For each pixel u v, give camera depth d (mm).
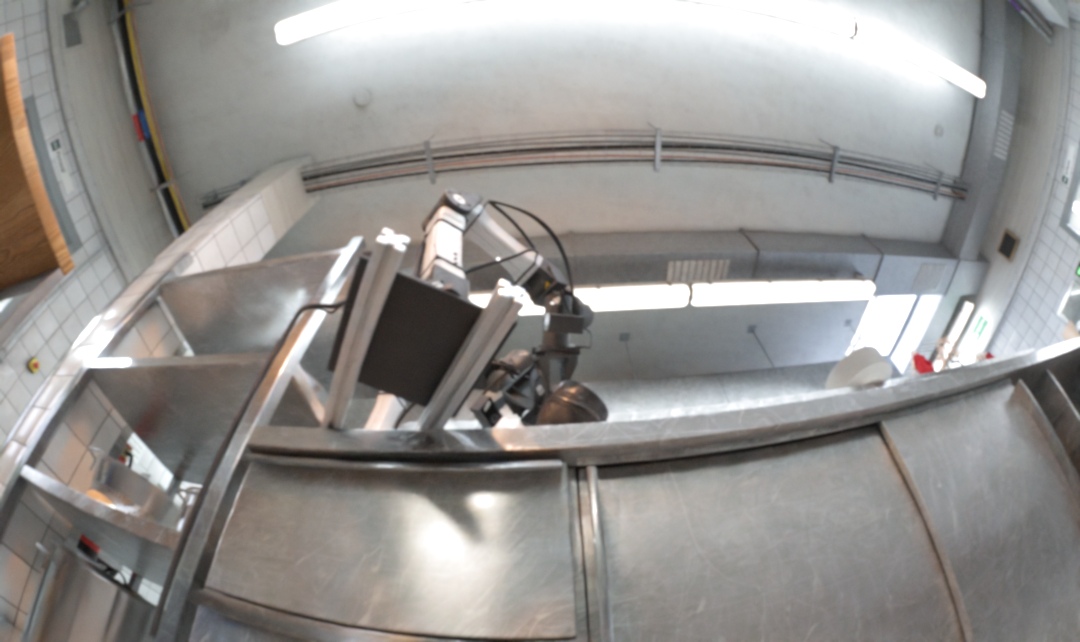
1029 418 392
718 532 452
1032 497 280
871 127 2059
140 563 640
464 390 520
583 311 886
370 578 422
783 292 2371
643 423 546
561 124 2300
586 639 374
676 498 500
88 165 1577
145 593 1750
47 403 707
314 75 2047
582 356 3452
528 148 2224
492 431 558
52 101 1113
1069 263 1170
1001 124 1446
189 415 894
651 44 1958
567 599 396
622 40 1957
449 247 689
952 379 501
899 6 1410
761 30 1805
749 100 2106
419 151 2221
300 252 2836
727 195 2532
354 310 444
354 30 1896
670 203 2597
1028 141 1380
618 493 518
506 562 437
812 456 509
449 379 509
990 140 1598
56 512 603
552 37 1968
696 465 534
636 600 403
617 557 448
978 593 235
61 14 879
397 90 2154
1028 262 1719
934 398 501
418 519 486
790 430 523
